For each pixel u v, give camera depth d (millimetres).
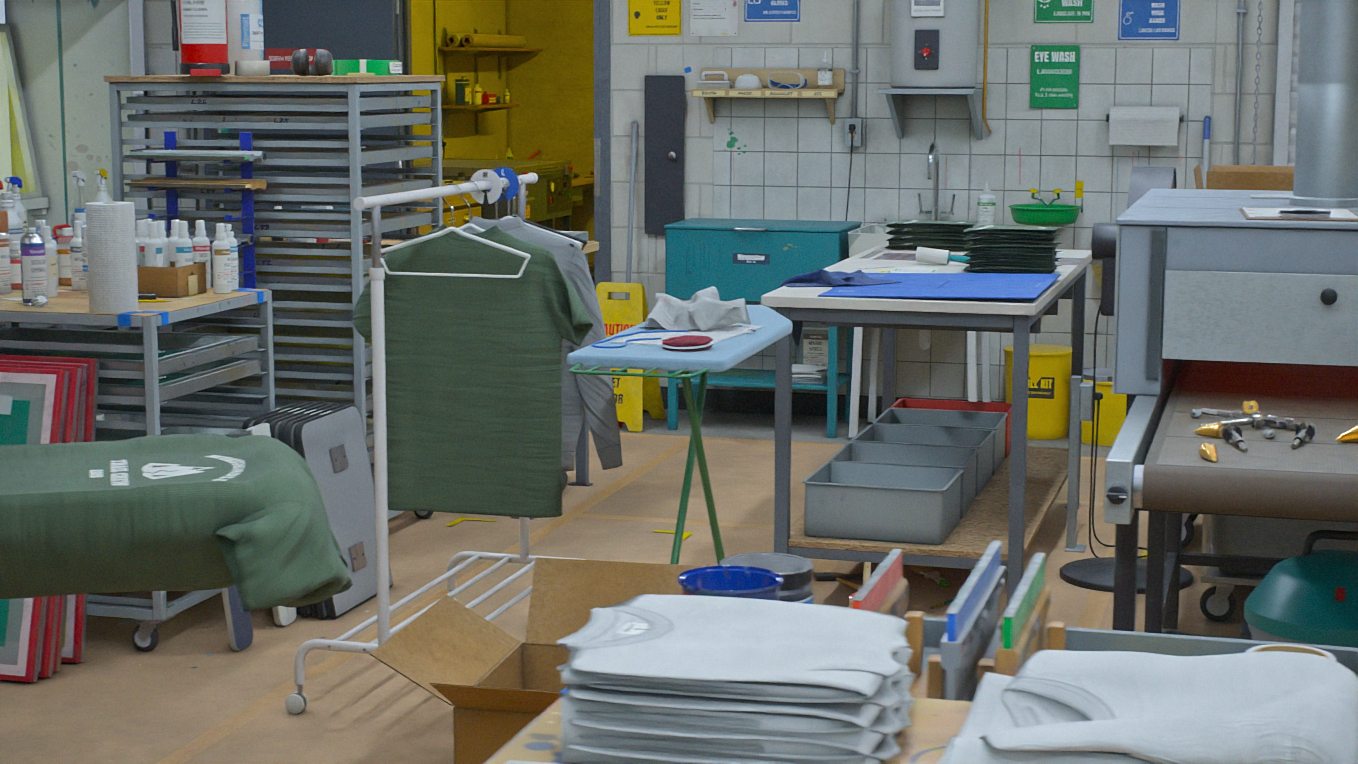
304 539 3217
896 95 9003
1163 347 4344
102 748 4862
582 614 4835
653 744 1854
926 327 6568
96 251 5521
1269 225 4250
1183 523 6834
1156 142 8796
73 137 9498
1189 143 8872
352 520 6168
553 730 1982
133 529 3186
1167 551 5804
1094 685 1925
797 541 6092
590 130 14512
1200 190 5311
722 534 7090
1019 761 1798
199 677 5427
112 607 5638
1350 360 4248
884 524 6072
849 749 1812
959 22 8739
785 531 6093
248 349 6051
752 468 8247
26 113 9546
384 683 5378
